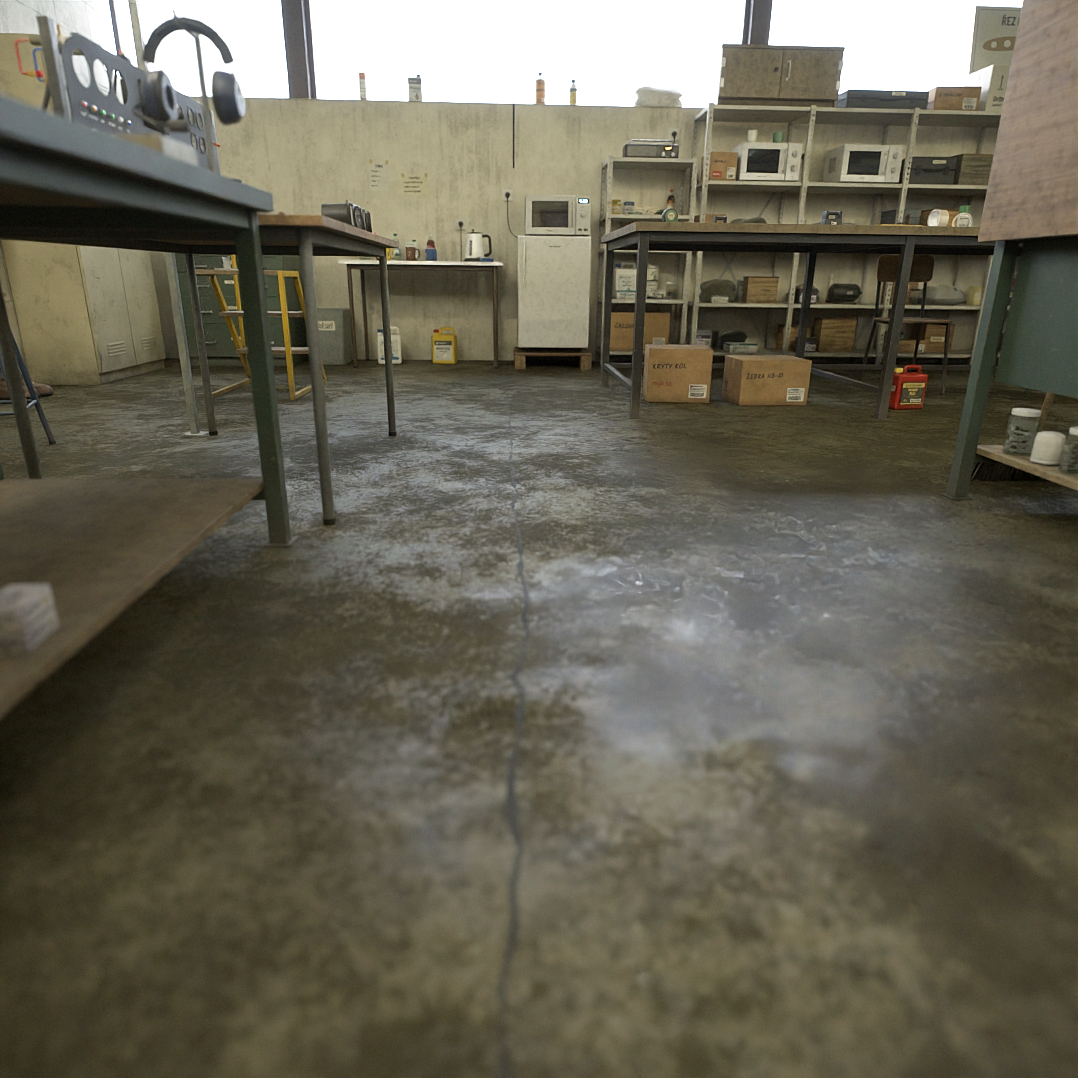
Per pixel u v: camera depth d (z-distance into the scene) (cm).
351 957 77.0
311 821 96.2
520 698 125.0
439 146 592.4
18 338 462.1
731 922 81.8
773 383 421.9
